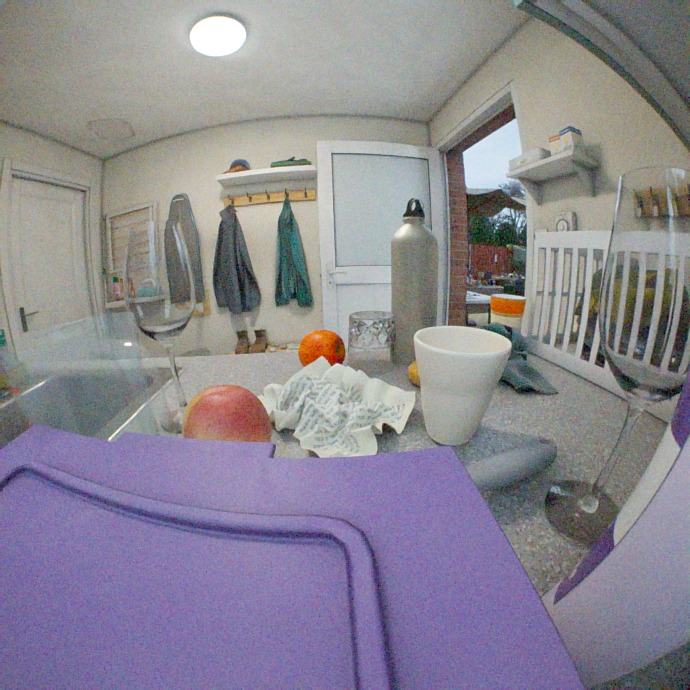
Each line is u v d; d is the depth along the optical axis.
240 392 0.202
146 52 0.604
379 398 0.314
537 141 0.767
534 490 0.155
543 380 0.326
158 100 1.040
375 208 1.793
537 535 0.116
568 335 0.349
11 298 0.821
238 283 1.856
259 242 1.900
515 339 0.350
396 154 1.665
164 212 1.738
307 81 1.193
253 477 0.074
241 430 0.178
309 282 2.022
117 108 0.939
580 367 0.324
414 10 0.577
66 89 0.538
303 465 0.081
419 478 0.072
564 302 0.833
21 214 0.825
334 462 0.082
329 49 0.898
